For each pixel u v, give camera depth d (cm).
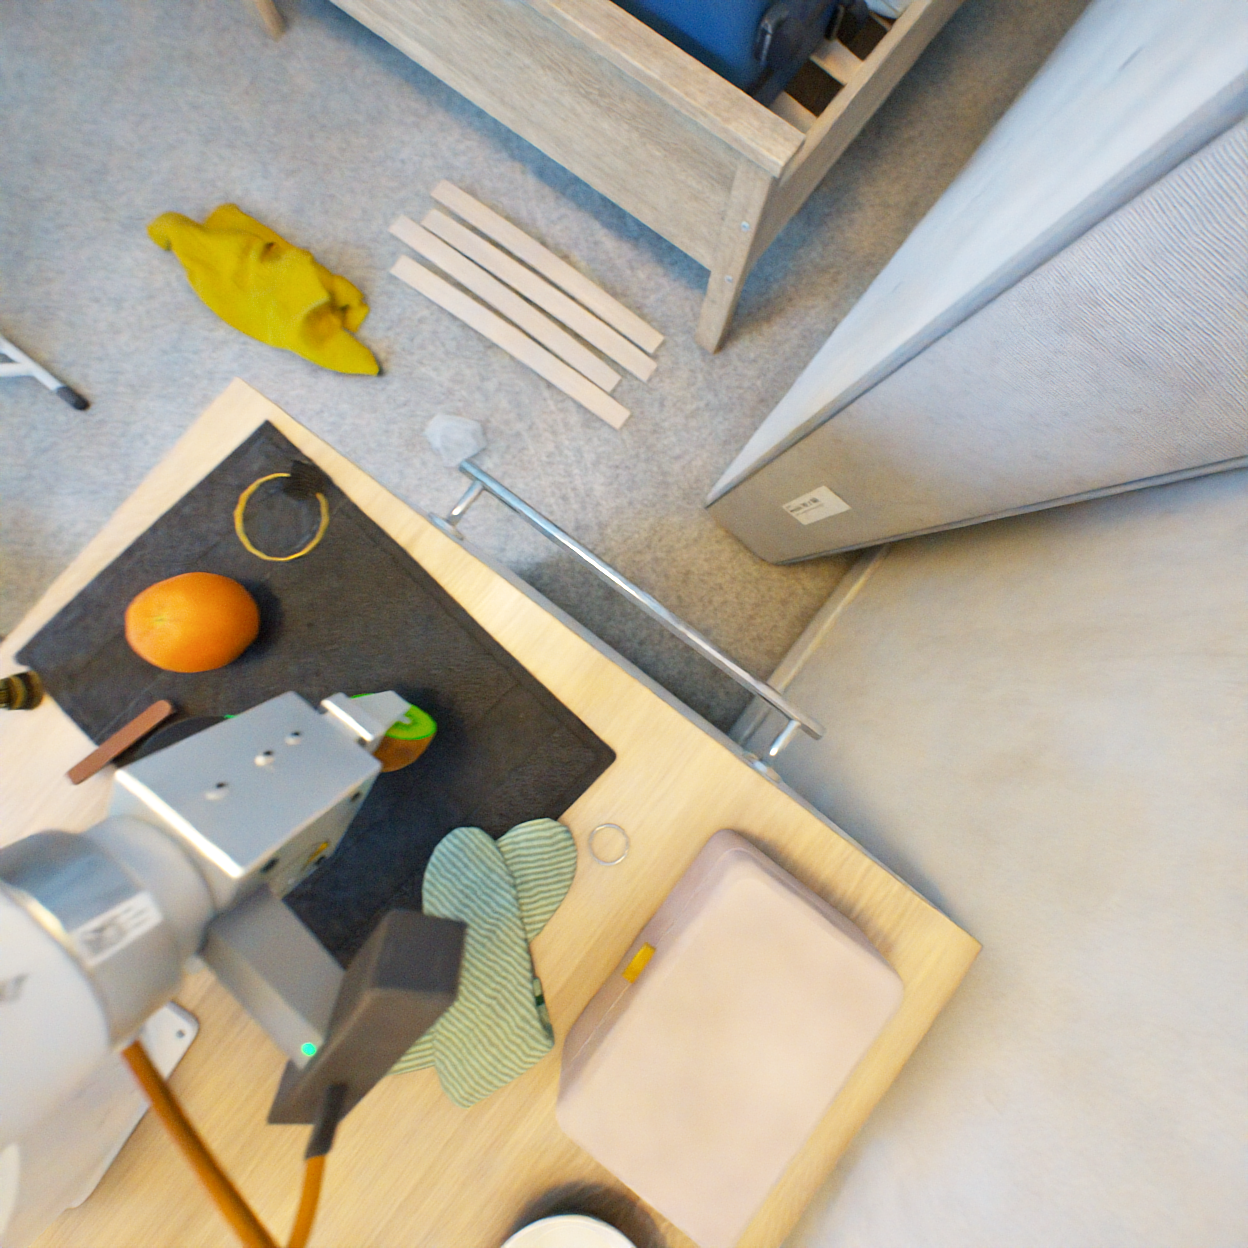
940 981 31.4
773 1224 30.3
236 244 107.4
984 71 118.6
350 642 32.7
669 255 114.9
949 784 45.4
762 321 113.6
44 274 114.4
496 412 111.9
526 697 32.4
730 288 92.4
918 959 31.5
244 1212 16.1
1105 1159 22.6
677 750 32.5
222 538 33.2
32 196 115.9
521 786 31.9
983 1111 27.5
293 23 119.5
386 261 114.7
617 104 76.8
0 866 14.5
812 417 56.9
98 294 114.1
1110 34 55.6
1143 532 45.5
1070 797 35.0
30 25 119.4
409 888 31.4
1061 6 119.9
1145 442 33.5
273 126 117.4
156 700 32.4
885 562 97.5
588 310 113.8
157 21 119.5
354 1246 30.2
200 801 18.0
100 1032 14.2
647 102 73.4
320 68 118.6
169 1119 18.3
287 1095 18.3
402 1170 30.5
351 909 31.3
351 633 32.7
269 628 32.7
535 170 116.5
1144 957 26.0
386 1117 30.7
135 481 110.6
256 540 33.2
